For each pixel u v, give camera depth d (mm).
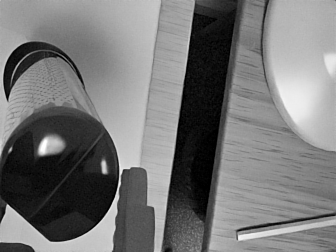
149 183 441
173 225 1095
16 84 181
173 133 439
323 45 311
